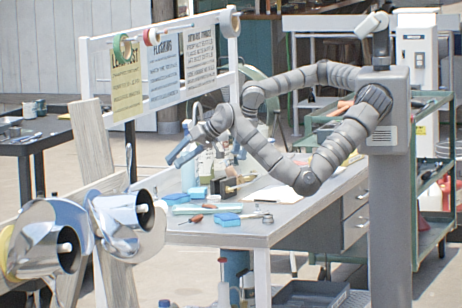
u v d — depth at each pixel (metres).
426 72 9.501
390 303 4.805
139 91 5.102
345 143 4.411
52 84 12.085
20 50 12.144
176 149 4.452
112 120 4.899
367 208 5.760
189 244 4.672
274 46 12.678
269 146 4.375
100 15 11.788
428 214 7.911
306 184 4.342
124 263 4.122
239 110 4.397
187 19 5.516
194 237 4.636
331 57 14.383
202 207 4.925
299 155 5.985
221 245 4.603
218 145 5.498
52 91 12.098
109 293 4.159
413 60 9.520
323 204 5.109
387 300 4.805
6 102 12.222
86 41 4.685
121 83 4.956
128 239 3.809
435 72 9.588
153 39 5.022
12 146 6.241
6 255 3.452
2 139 6.709
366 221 5.751
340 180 5.401
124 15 11.703
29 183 6.275
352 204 5.543
